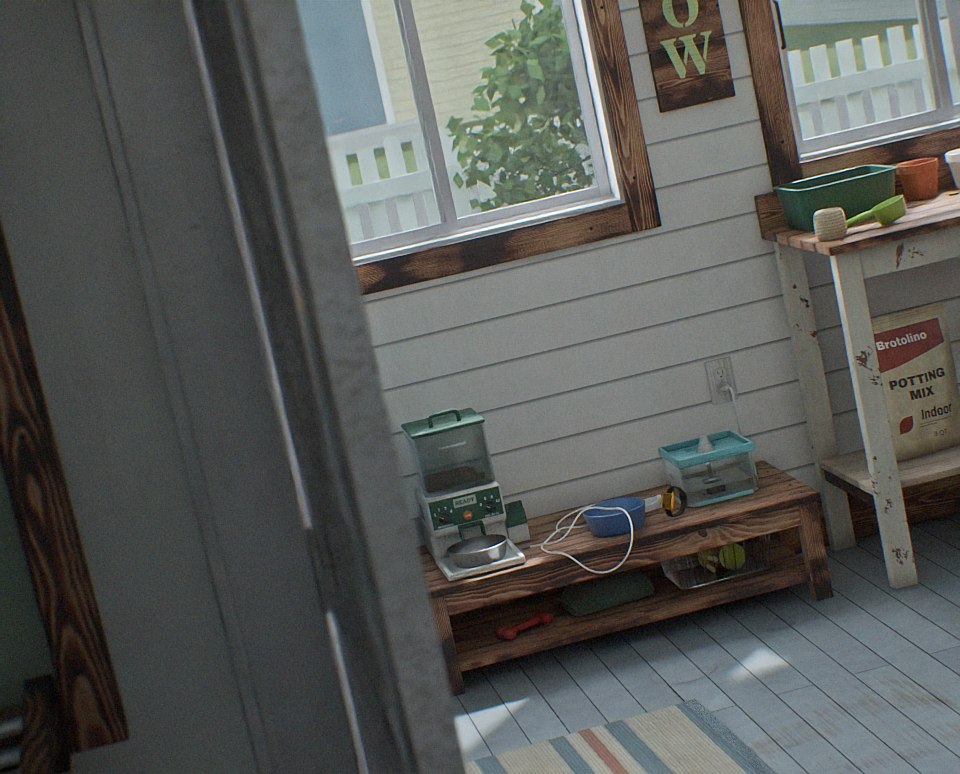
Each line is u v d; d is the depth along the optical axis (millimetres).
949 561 5546
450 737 1609
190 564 2468
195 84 2379
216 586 2457
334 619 2455
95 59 2351
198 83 2379
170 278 2404
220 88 2280
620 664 5294
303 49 1519
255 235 2307
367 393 1561
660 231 5706
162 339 2407
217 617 2482
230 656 2474
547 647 5360
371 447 1567
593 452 5760
